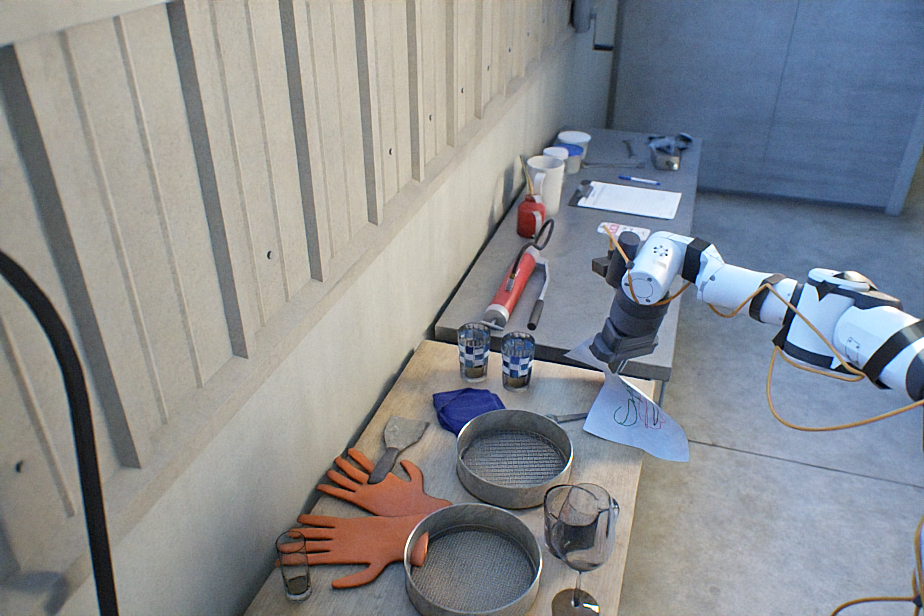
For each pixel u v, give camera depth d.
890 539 2.303
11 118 0.627
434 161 1.663
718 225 4.234
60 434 0.737
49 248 0.687
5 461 0.679
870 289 1.038
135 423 0.820
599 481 1.320
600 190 2.468
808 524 2.354
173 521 0.919
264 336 1.067
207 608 1.029
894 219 4.307
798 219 4.305
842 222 4.271
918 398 0.867
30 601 0.703
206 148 0.867
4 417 0.670
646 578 2.178
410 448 1.392
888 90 4.060
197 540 0.977
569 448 1.322
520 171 2.496
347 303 1.314
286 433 1.171
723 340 3.238
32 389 0.694
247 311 1.003
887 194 4.326
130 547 0.847
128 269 0.788
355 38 1.210
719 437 2.702
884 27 3.920
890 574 2.191
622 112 4.560
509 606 1.039
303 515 1.235
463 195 1.897
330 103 1.164
